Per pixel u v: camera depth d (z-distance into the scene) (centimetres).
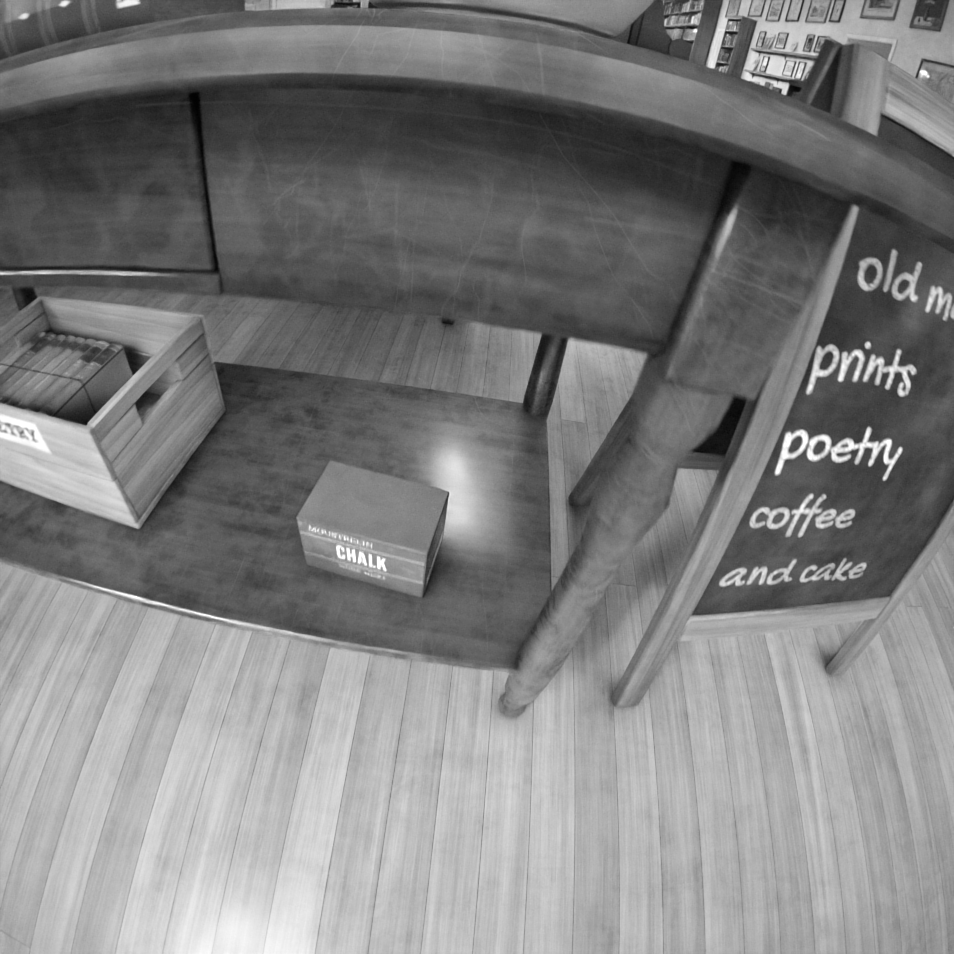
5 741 52.5
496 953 47.3
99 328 72.4
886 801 61.7
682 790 64.3
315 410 85.1
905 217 14.4
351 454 79.0
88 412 65.5
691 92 12.9
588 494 97.1
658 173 19.2
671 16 888.0
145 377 58.8
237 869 50.2
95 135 18.3
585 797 63.0
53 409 58.3
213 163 19.9
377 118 18.5
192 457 74.1
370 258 23.2
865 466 51.3
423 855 55.5
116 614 71.3
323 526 57.0
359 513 58.8
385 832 57.0
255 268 23.8
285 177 20.4
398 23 12.3
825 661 81.3
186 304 138.1
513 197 20.7
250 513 68.5
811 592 63.5
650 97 13.3
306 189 20.8
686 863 56.6
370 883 52.1
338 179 20.5
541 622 50.0
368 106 18.1
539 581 67.2
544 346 82.0
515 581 66.7
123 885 44.7
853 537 58.1
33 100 12.9
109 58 12.3
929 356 43.6
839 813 61.0
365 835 56.4
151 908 43.7
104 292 140.1
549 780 64.4
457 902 51.7
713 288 21.7
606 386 132.6
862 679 78.8
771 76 539.3
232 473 73.1
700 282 21.8
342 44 12.7
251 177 20.4
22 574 71.9
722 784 65.0
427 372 126.5
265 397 85.9
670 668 78.6
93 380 65.1
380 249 22.9
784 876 54.5
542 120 18.2
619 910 52.0
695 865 56.4
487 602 64.0
